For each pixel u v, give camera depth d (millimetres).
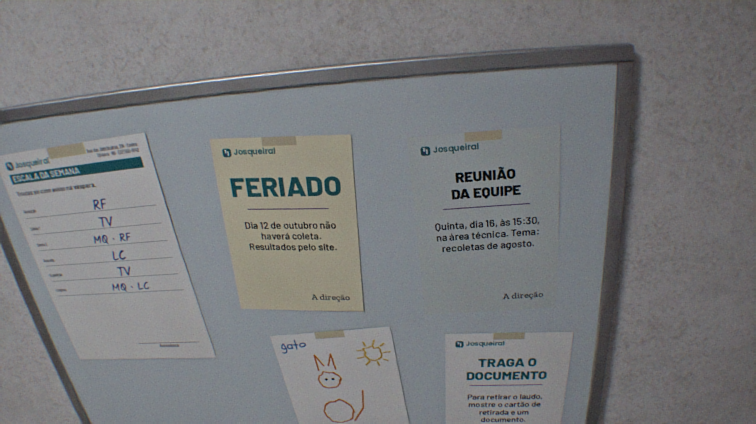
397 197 549
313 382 665
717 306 576
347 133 526
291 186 555
